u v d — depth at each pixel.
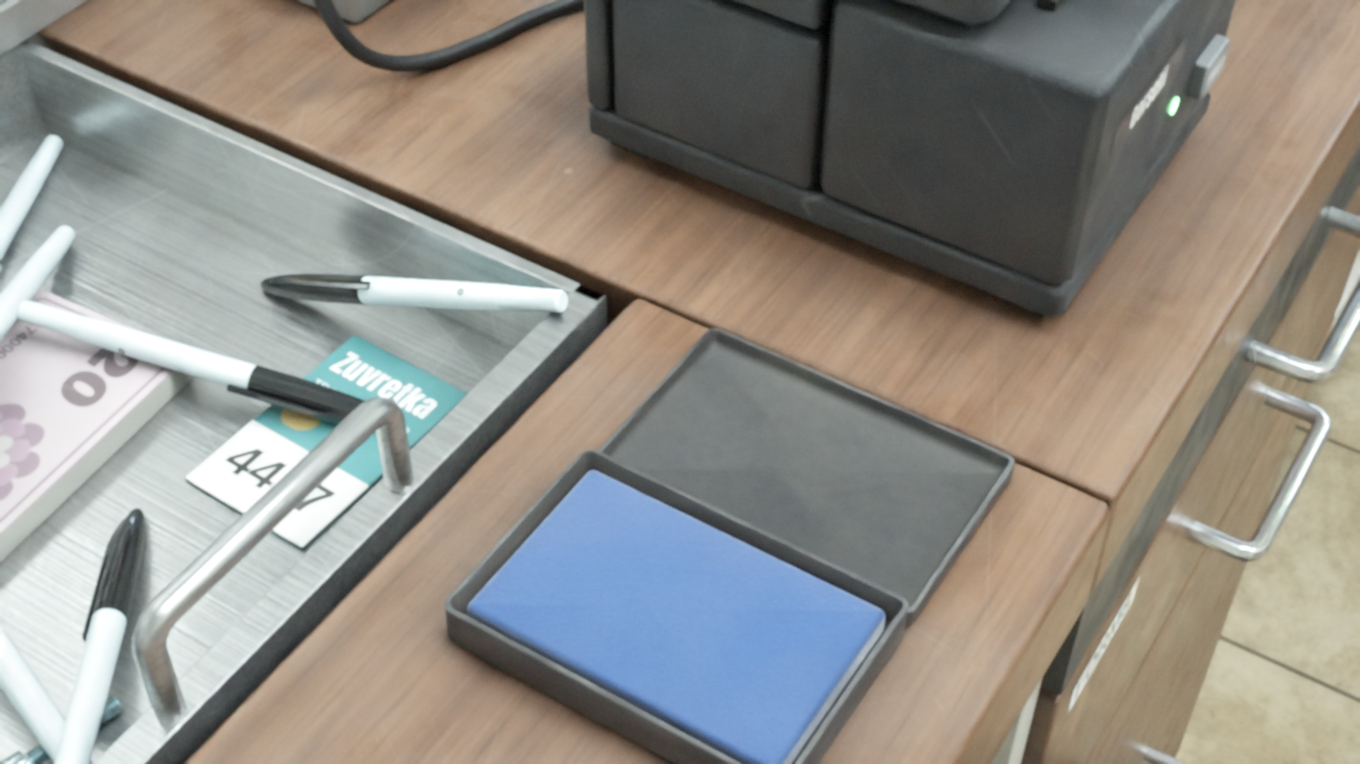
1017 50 0.542
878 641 0.490
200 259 0.690
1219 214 0.644
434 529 0.537
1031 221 0.572
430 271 0.655
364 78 0.698
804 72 0.586
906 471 0.551
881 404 0.564
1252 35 0.724
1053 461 0.558
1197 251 0.630
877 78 0.571
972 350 0.593
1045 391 0.580
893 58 0.562
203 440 0.623
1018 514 0.543
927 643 0.508
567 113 0.683
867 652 0.498
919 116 0.571
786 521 0.536
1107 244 0.611
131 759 0.483
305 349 0.655
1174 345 0.596
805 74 0.586
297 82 0.696
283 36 0.718
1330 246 0.933
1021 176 0.563
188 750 0.498
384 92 0.692
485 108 0.685
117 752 0.484
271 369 0.625
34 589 0.576
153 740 0.487
